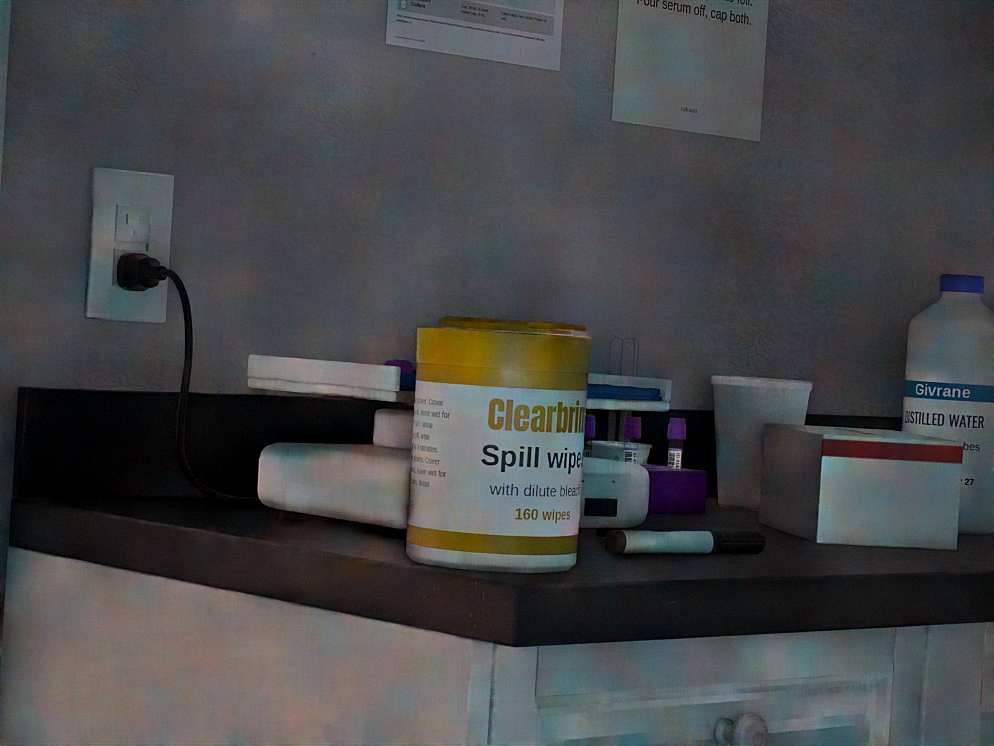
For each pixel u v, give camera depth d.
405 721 1.653
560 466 1.667
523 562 1.655
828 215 2.686
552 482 1.663
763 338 2.627
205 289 2.150
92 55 2.062
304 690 1.735
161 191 2.108
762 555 1.911
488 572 1.646
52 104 2.039
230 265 2.166
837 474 2.061
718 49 2.556
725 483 2.429
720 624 1.704
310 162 2.218
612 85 2.460
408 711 1.651
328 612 1.718
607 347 2.475
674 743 1.740
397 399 1.828
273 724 1.759
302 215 2.215
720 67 2.560
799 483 2.124
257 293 2.187
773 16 2.611
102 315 2.075
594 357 2.464
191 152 2.132
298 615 1.742
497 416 1.649
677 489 2.306
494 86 2.358
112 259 2.079
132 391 2.089
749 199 2.601
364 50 2.251
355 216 2.255
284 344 2.209
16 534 2.020
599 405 1.956
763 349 2.628
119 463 2.084
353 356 2.262
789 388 2.404
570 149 2.427
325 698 1.717
